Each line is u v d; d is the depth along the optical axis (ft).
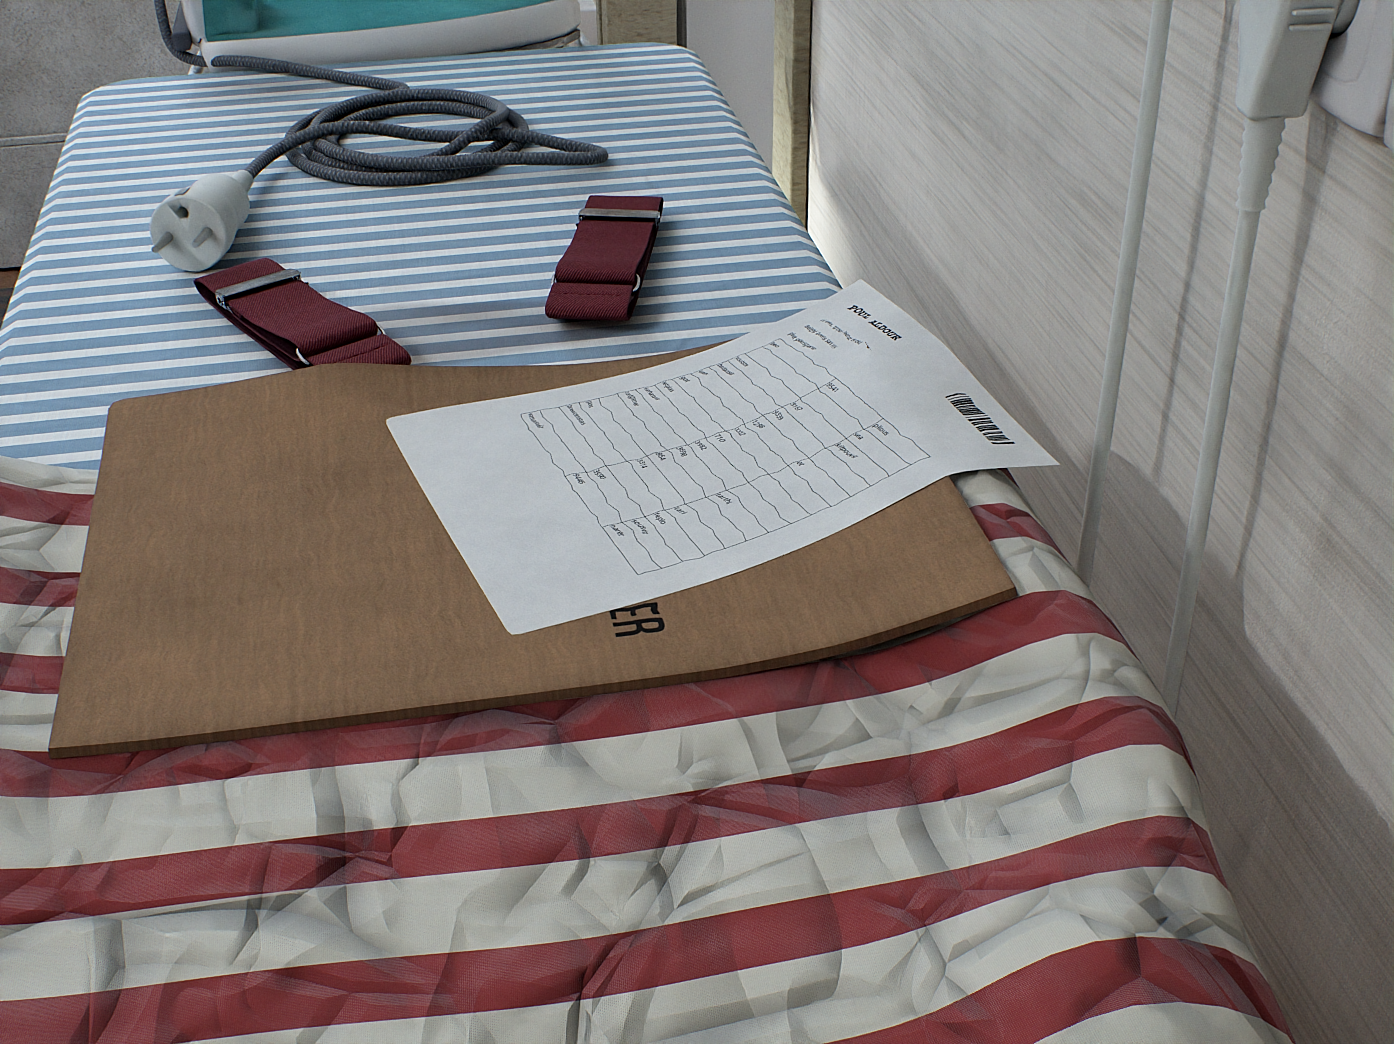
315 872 1.521
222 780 1.624
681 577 1.876
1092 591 2.731
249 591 1.863
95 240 2.714
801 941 1.447
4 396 2.279
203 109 3.232
